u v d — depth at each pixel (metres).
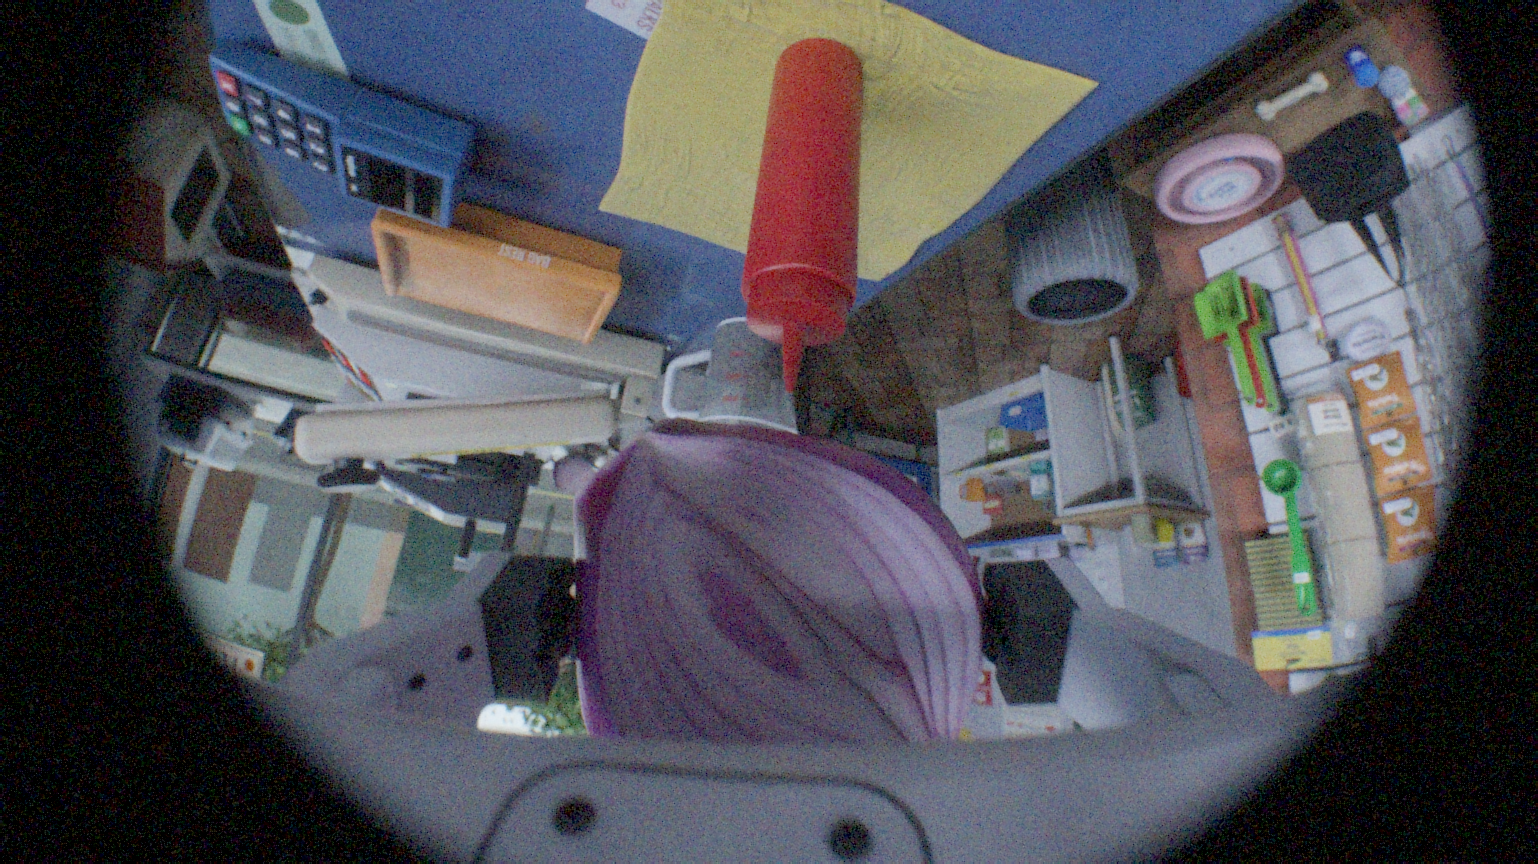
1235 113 1.187
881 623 0.094
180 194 1.954
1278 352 1.239
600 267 0.554
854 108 0.328
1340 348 1.121
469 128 0.423
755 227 0.287
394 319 0.641
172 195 1.639
